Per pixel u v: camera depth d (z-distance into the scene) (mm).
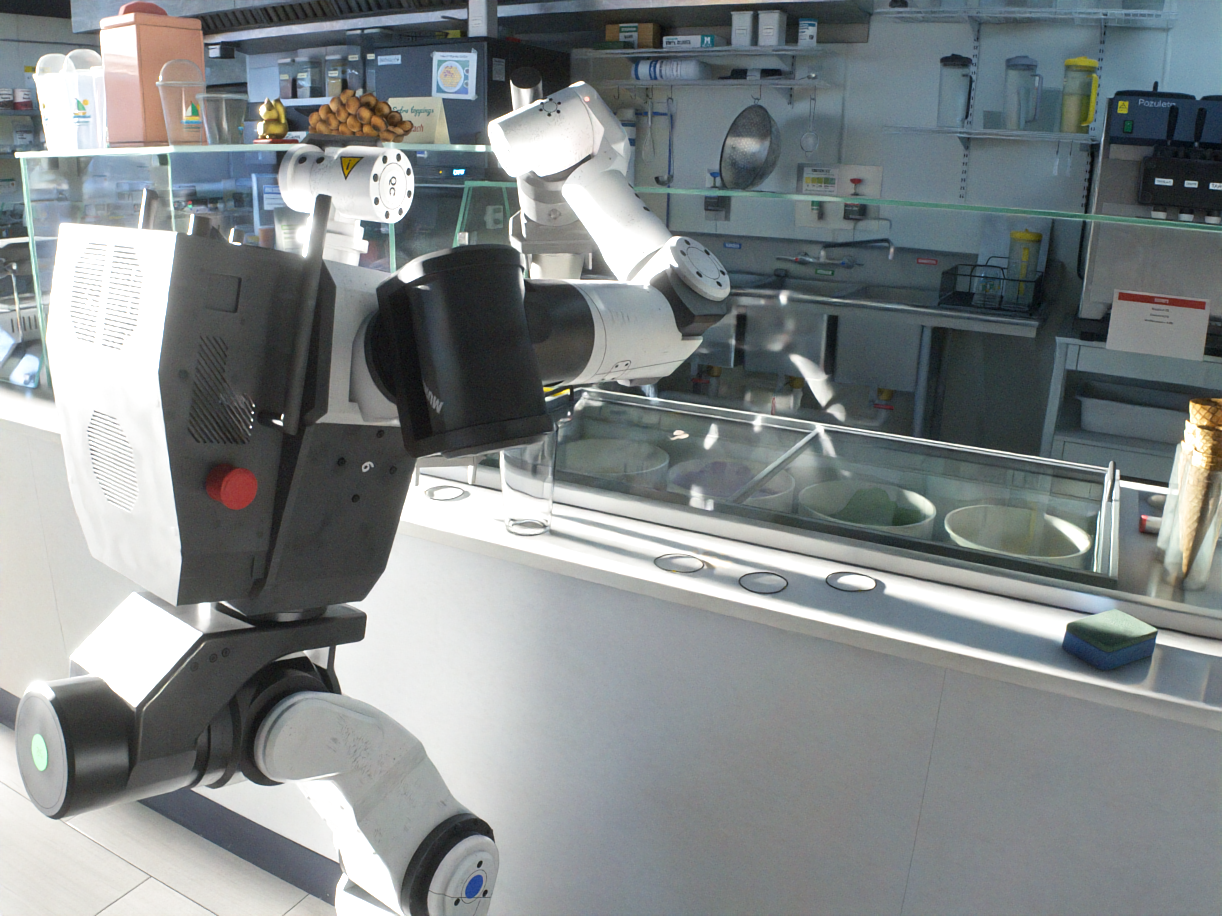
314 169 843
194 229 680
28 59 7327
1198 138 2595
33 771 740
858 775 1185
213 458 706
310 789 1001
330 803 984
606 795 1393
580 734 1384
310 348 734
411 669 1516
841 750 1187
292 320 738
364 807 961
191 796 1950
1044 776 1069
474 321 688
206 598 748
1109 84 3366
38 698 731
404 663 1520
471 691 1466
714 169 4184
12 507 2002
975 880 1145
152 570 741
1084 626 1052
